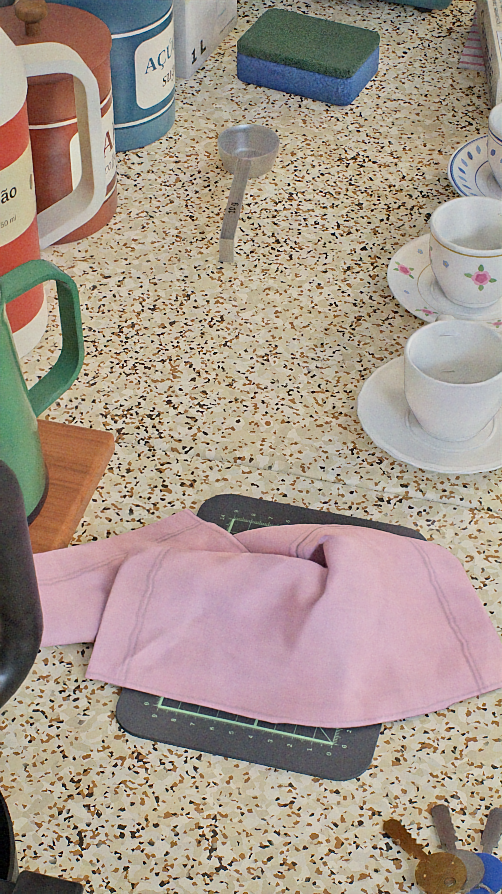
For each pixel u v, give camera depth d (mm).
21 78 1007
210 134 1306
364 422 1045
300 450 1052
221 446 1054
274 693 907
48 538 974
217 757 884
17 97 1004
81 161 1104
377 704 901
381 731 897
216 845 845
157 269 1184
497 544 995
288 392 1091
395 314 1149
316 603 909
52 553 964
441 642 938
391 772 878
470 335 1051
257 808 861
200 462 1044
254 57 1342
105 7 1208
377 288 1169
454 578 968
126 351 1120
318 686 905
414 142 1300
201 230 1217
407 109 1334
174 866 837
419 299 1142
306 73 1329
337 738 890
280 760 879
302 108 1334
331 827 853
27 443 955
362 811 860
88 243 1205
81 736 893
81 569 962
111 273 1180
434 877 825
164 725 895
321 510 1015
